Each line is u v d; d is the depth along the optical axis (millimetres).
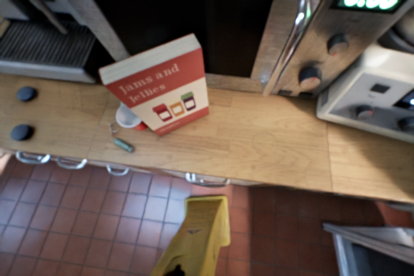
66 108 406
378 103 309
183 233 543
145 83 220
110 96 416
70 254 1074
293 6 210
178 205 1165
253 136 381
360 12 207
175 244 451
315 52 271
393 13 203
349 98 317
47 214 1150
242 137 380
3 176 1233
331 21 222
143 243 1092
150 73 209
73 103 410
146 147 373
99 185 1210
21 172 1242
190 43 213
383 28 222
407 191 341
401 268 835
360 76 284
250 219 1134
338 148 371
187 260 364
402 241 960
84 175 1233
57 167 1253
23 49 396
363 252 875
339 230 953
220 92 418
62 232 1116
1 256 1072
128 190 1200
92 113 401
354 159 363
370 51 285
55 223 1132
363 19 214
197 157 366
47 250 1081
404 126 310
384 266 838
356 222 1126
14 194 1193
